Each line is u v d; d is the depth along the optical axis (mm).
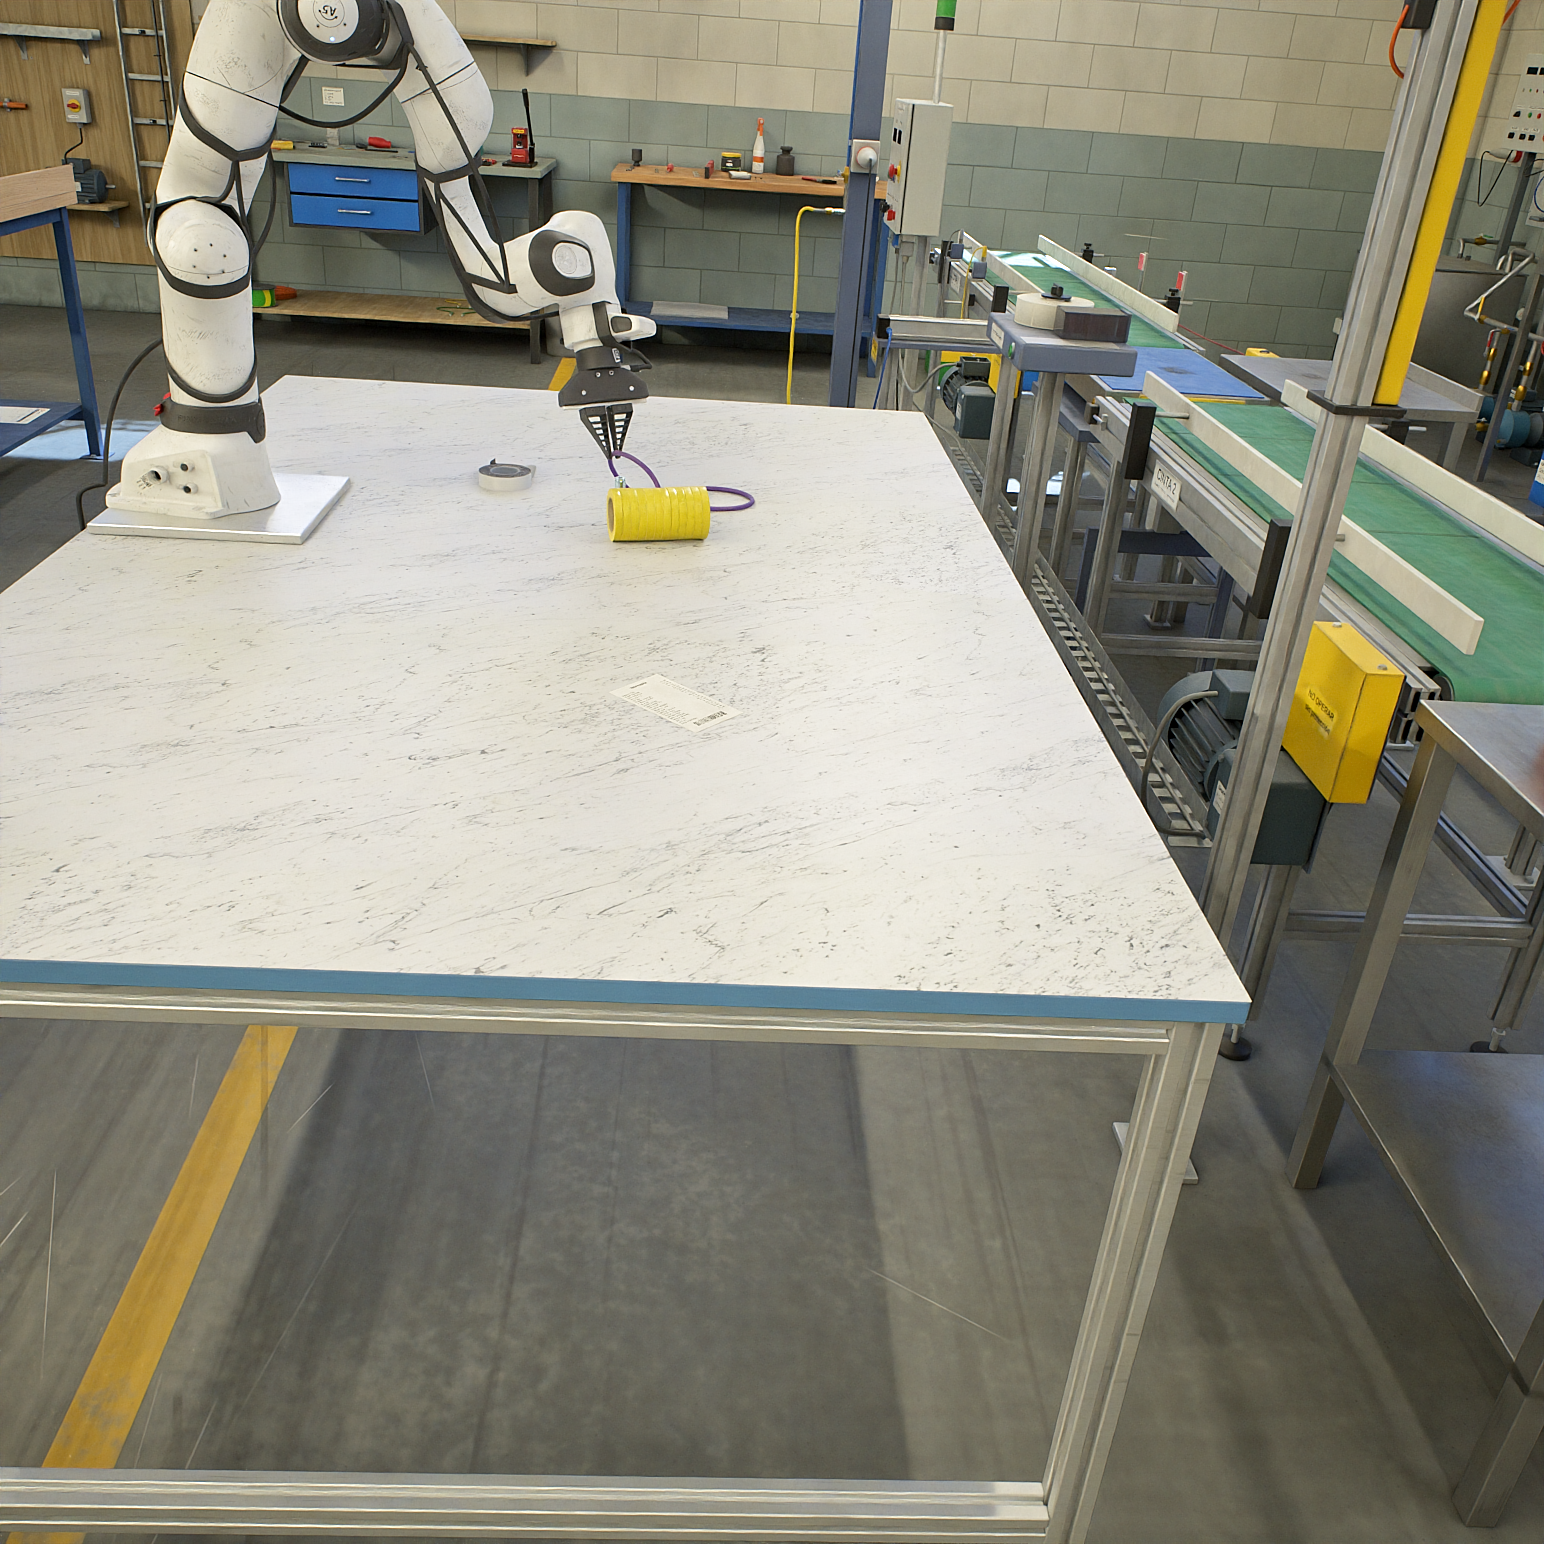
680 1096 2188
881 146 7176
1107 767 1393
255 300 6807
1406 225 1499
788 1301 1844
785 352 7602
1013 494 4365
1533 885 2929
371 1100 2135
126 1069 2161
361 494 2032
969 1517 1349
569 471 2209
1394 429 2890
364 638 1561
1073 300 2735
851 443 2483
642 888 1139
